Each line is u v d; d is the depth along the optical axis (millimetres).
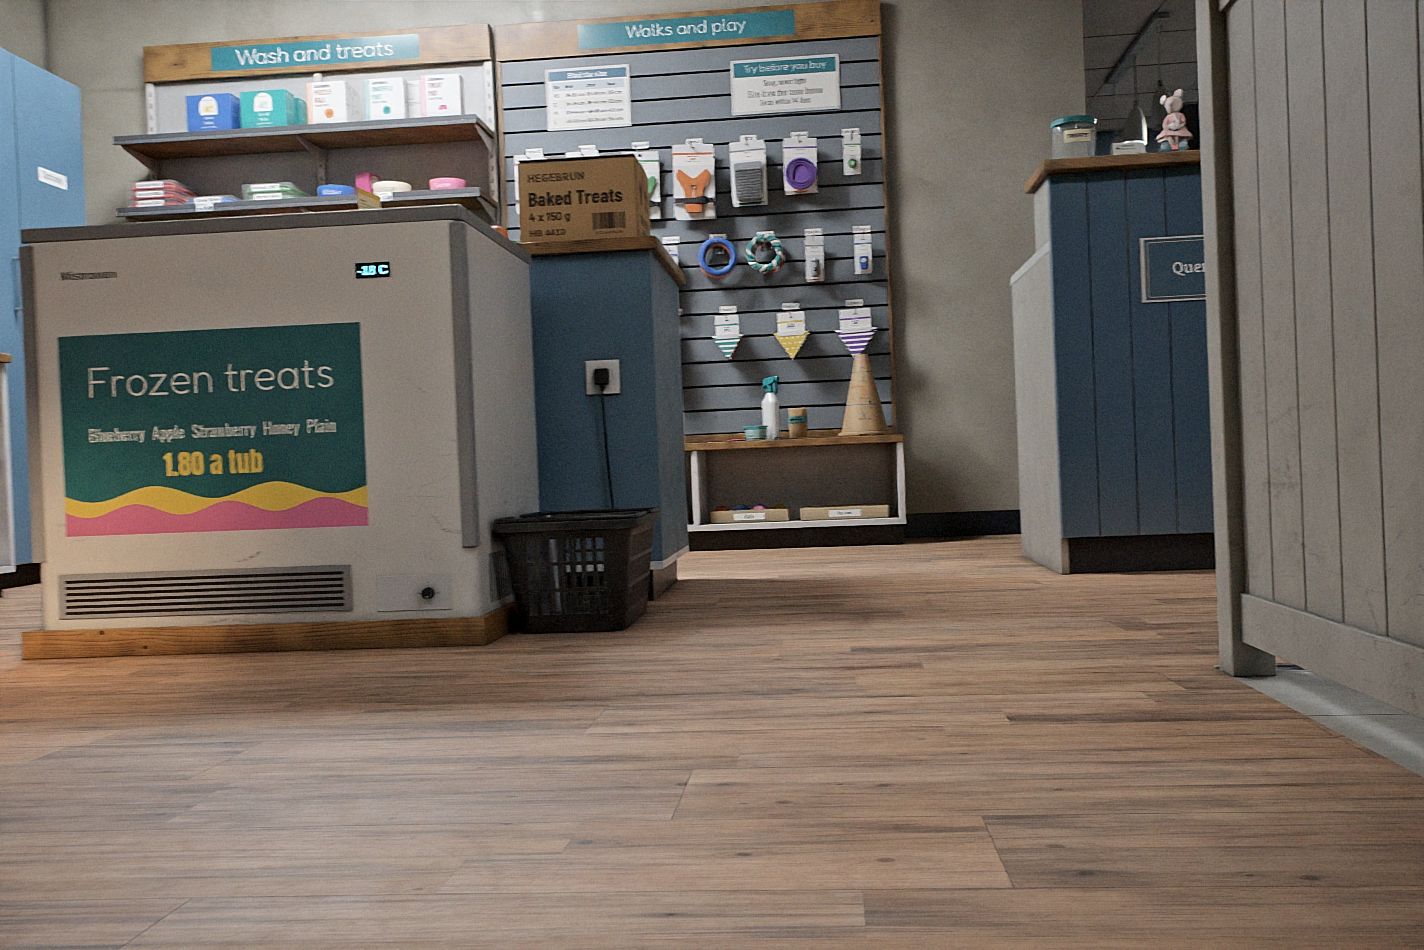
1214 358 1783
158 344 2459
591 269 3055
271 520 2443
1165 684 1724
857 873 987
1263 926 849
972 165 5059
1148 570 3317
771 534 4769
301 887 1010
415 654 2309
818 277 4995
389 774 1382
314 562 2437
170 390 2458
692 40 5108
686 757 1403
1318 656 1482
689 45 5110
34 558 2483
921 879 968
